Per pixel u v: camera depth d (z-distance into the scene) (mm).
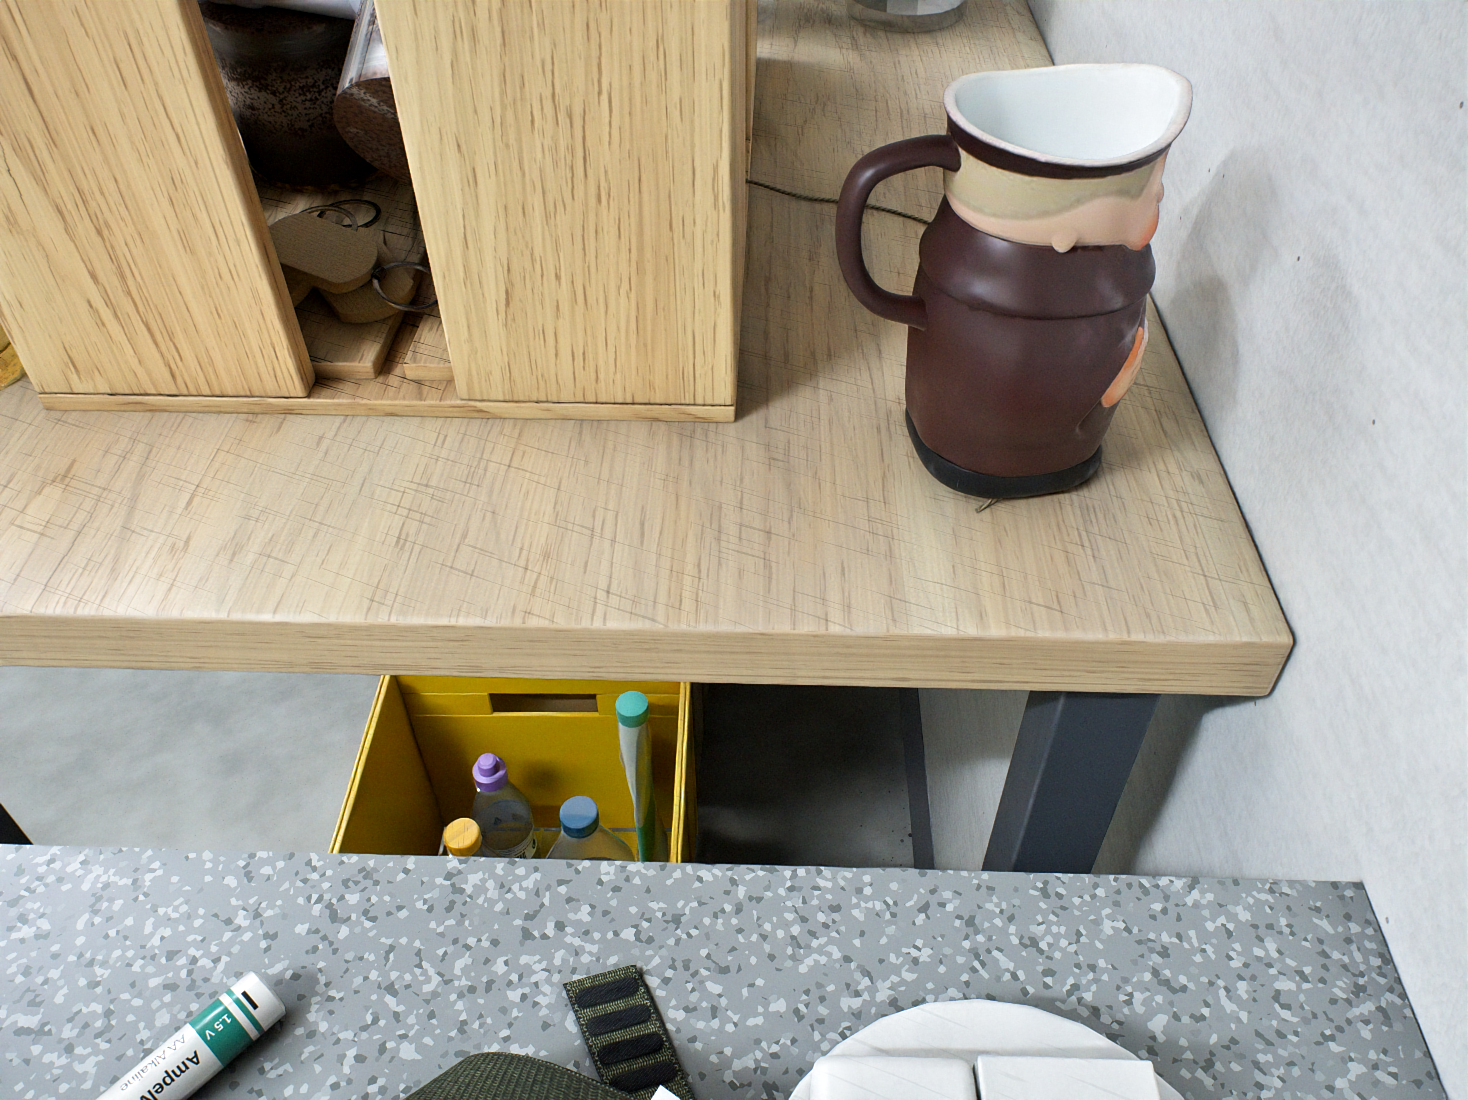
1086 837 480
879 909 328
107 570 399
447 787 1288
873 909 328
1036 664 386
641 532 413
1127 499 425
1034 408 381
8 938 322
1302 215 383
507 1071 261
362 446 448
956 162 355
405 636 387
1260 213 416
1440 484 300
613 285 416
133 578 396
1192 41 488
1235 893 332
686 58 359
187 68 366
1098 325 370
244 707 1489
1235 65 442
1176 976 314
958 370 387
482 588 392
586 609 385
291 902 330
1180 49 503
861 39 752
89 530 414
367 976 314
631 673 396
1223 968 315
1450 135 299
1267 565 404
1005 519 417
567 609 385
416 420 460
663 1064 294
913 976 314
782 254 554
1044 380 374
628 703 1081
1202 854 458
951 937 322
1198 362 473
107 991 311
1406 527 316
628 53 359
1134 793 544
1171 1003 308
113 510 421
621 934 323
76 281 422
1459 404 293
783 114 669
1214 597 389
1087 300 363
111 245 412
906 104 679
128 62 366
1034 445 400
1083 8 665
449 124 376
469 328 431
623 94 368
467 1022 305
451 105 372
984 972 315
